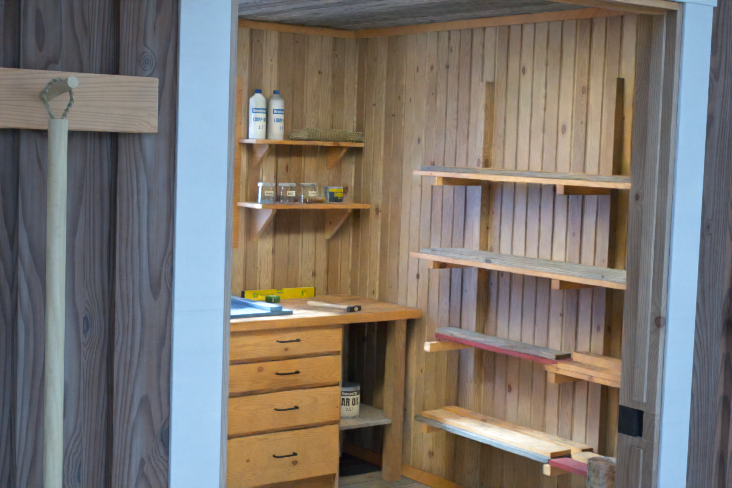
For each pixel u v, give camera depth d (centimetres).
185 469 183.1
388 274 625.5
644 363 248.9
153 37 174.7
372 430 639.4
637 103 249.9
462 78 573.5
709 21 245.8
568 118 517.5
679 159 244.1
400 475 608.1
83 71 168.9
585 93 509.2
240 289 615.4
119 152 173.1
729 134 253.9
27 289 166.8
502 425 535.7
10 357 168.3
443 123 585.7
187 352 181.6
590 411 510.5
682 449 252.6
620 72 494.0
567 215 519.7
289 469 564.5
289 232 629.9
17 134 164.8
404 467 615.4
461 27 571.3
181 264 179.7
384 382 630.2
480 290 561.9
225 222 183.6
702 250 252.0
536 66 532.7
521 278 543.3
